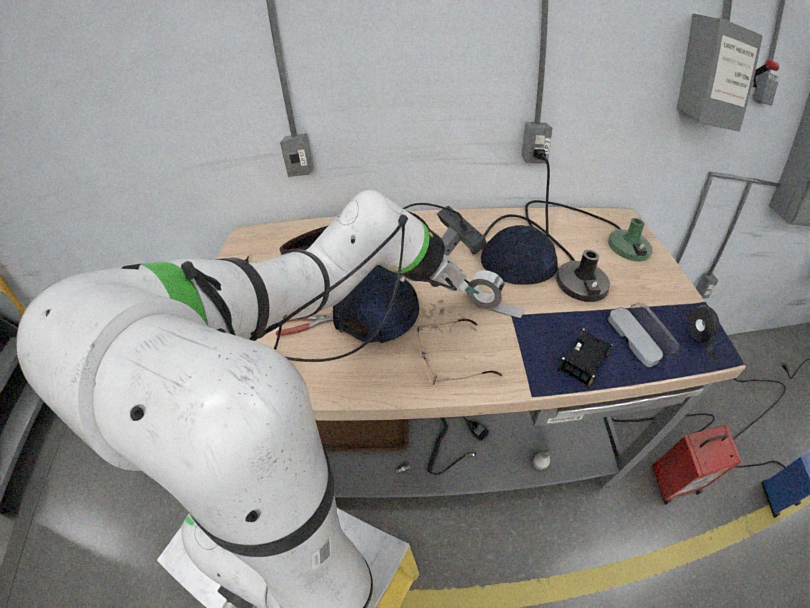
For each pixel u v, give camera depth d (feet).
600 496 4.090
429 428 4.397
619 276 2.952
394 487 3.879
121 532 3.816
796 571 2.460
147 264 0.994
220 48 2.695
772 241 4.105
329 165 3.624
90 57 2.463
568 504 4.088
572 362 2.217
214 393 0.500
